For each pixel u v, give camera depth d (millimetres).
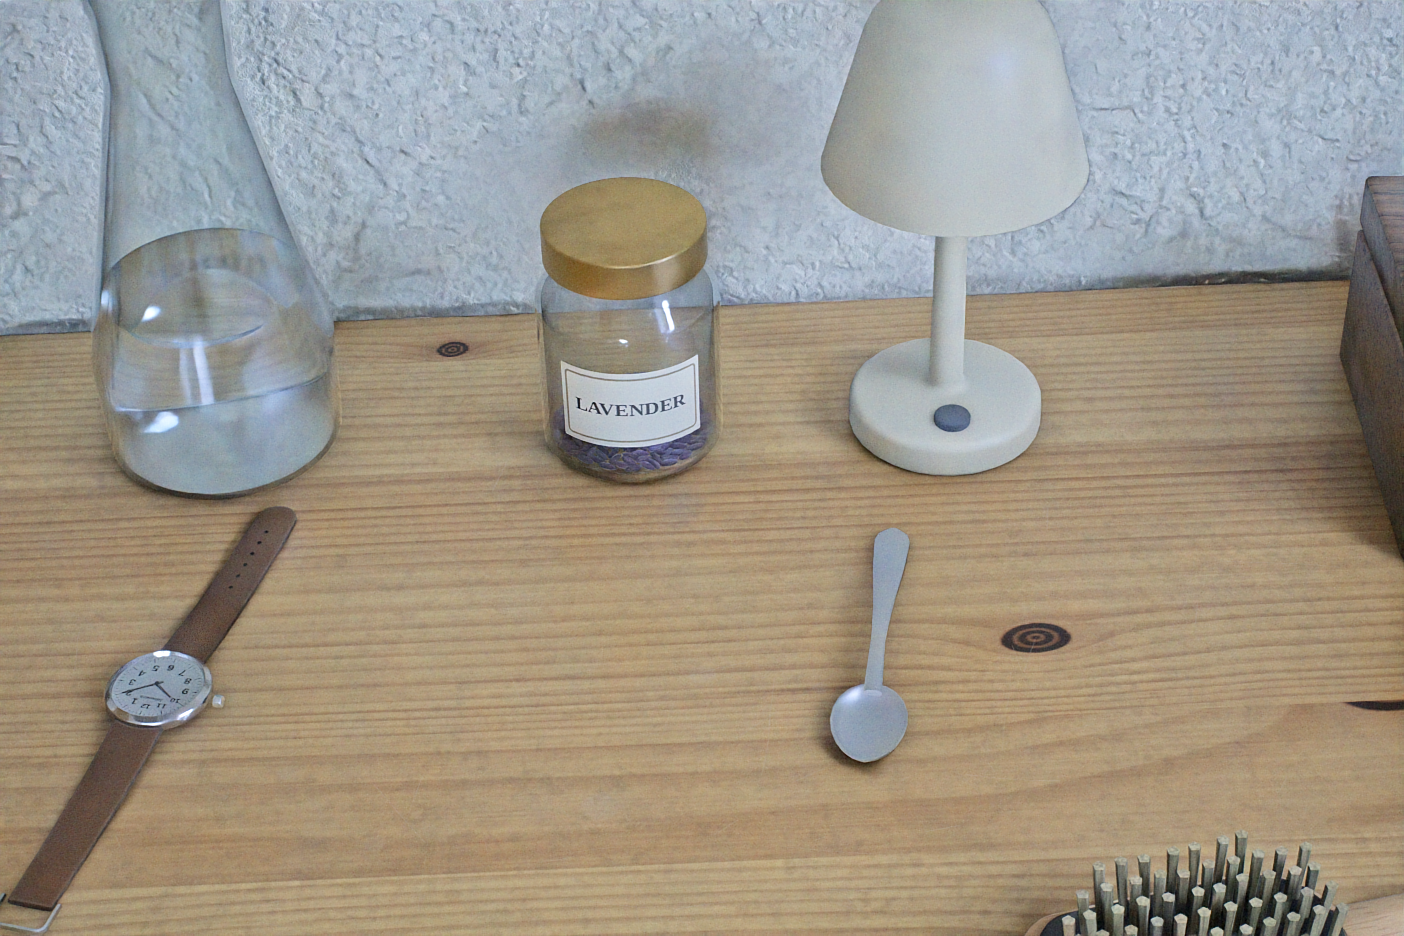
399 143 1137
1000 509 1057
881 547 1032
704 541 1046
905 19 977
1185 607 1007
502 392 1128
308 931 887
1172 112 1143
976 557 1034
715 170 1152
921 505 1060
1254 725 955
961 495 1065
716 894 896
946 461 1069
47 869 909
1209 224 1178
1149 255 1187
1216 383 1121
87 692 984
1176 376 1126
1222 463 1077
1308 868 847
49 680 990
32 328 1188
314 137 1134
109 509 1071
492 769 946
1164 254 1187
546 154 1143
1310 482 1066
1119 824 917
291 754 955
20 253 1164
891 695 965
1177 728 955
